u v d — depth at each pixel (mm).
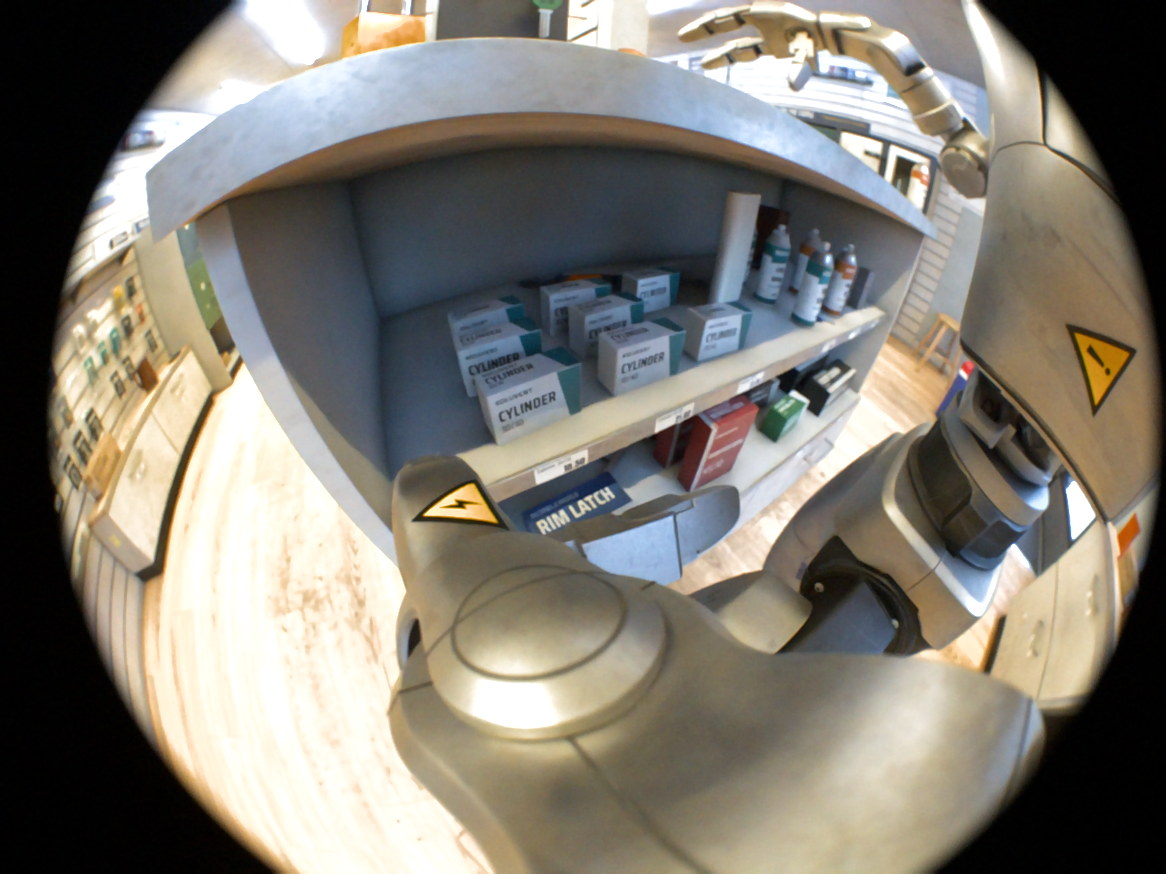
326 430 159
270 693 397
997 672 314
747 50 219
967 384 108
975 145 105
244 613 535
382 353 443
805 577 174
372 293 490
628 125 147
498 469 302
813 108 1774
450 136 146
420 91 65
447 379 398
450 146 222
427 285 549
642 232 725
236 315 86
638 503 608
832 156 176
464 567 59
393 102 63
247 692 356
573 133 212
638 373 381
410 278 521
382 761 392
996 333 56
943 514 103
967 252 1297
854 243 729
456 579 55
